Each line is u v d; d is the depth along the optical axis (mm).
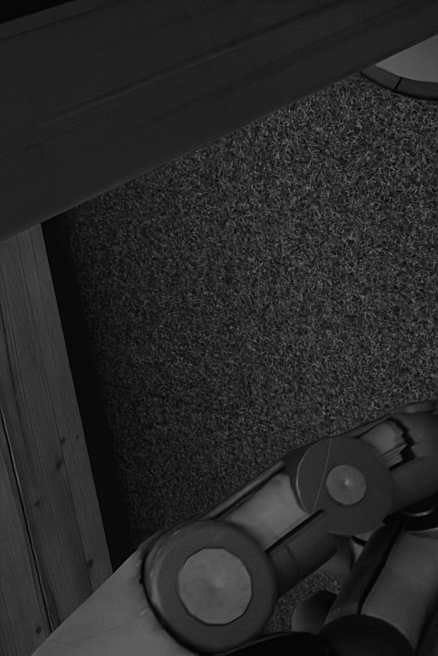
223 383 1380
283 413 1329
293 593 1424
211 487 1461
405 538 222
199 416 1431
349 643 199
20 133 463
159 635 196
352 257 1184
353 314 1209
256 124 1210
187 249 1344
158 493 1540
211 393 1401
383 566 216
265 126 1203
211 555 204
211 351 1376
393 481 215
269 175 1222
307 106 1158
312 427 1305
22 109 462
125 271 1432
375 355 1207
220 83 543
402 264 1144
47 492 1447
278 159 1206
